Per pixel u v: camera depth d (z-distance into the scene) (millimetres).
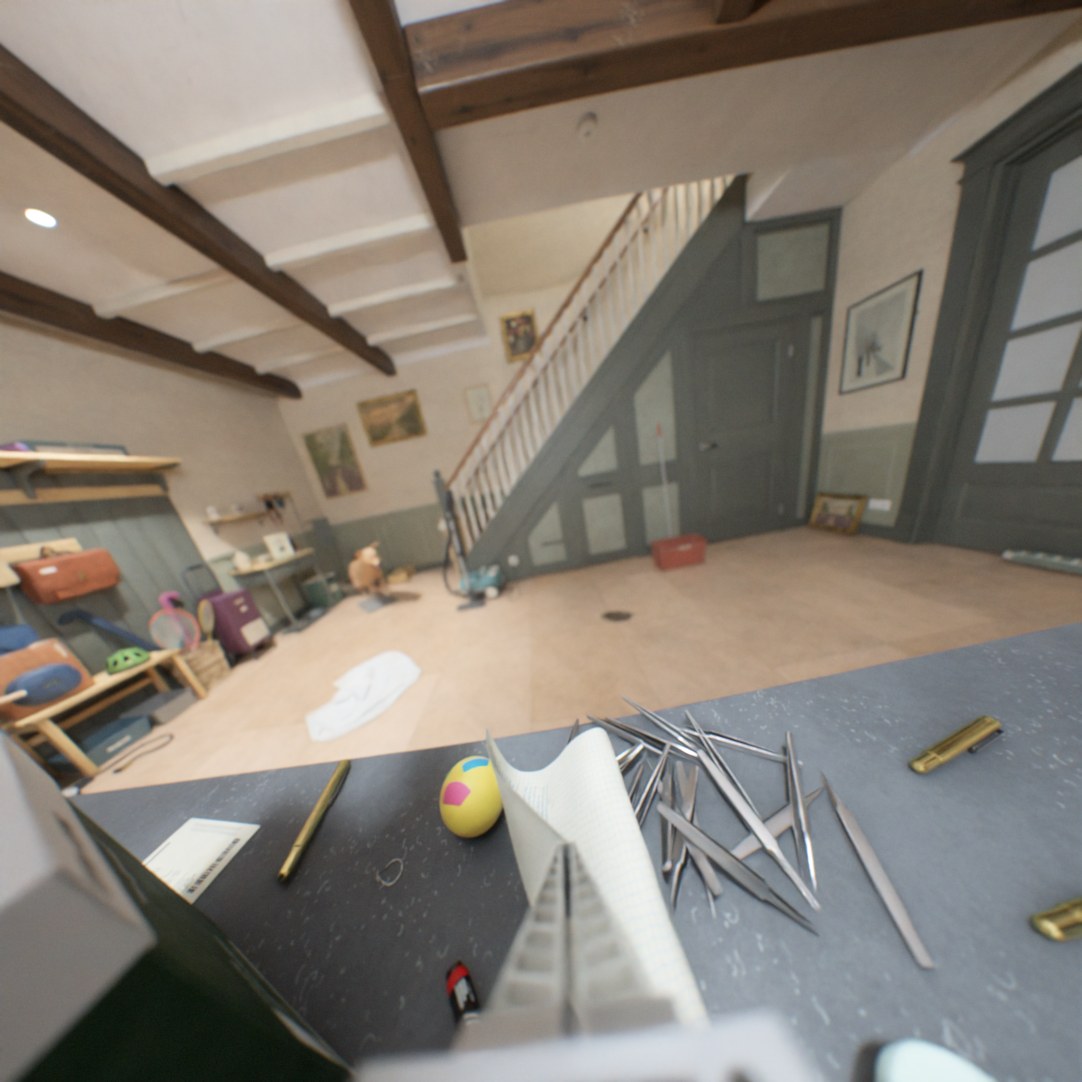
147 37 813
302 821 294
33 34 762
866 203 1947
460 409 3462
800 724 295
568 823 229
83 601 1636
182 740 1532
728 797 236
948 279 1639
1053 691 267
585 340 3267
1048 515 1520
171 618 1848
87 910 77
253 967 189
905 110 1450
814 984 150
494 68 944
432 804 290
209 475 2480
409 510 3820
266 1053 110
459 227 1606
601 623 1938
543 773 293
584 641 1779
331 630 2678
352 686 1729
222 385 2719
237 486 2716
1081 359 1330
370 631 2497
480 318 2801
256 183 1259
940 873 178
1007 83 1309
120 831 314
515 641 1927
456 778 252
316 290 1982
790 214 2094
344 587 3522
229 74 924
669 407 2542
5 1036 65
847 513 2507
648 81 1044
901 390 1992
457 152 1314
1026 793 204
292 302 1825
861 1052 130
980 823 195
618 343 2364
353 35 901
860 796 226
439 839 258
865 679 328
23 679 1267
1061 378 1404
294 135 1085
